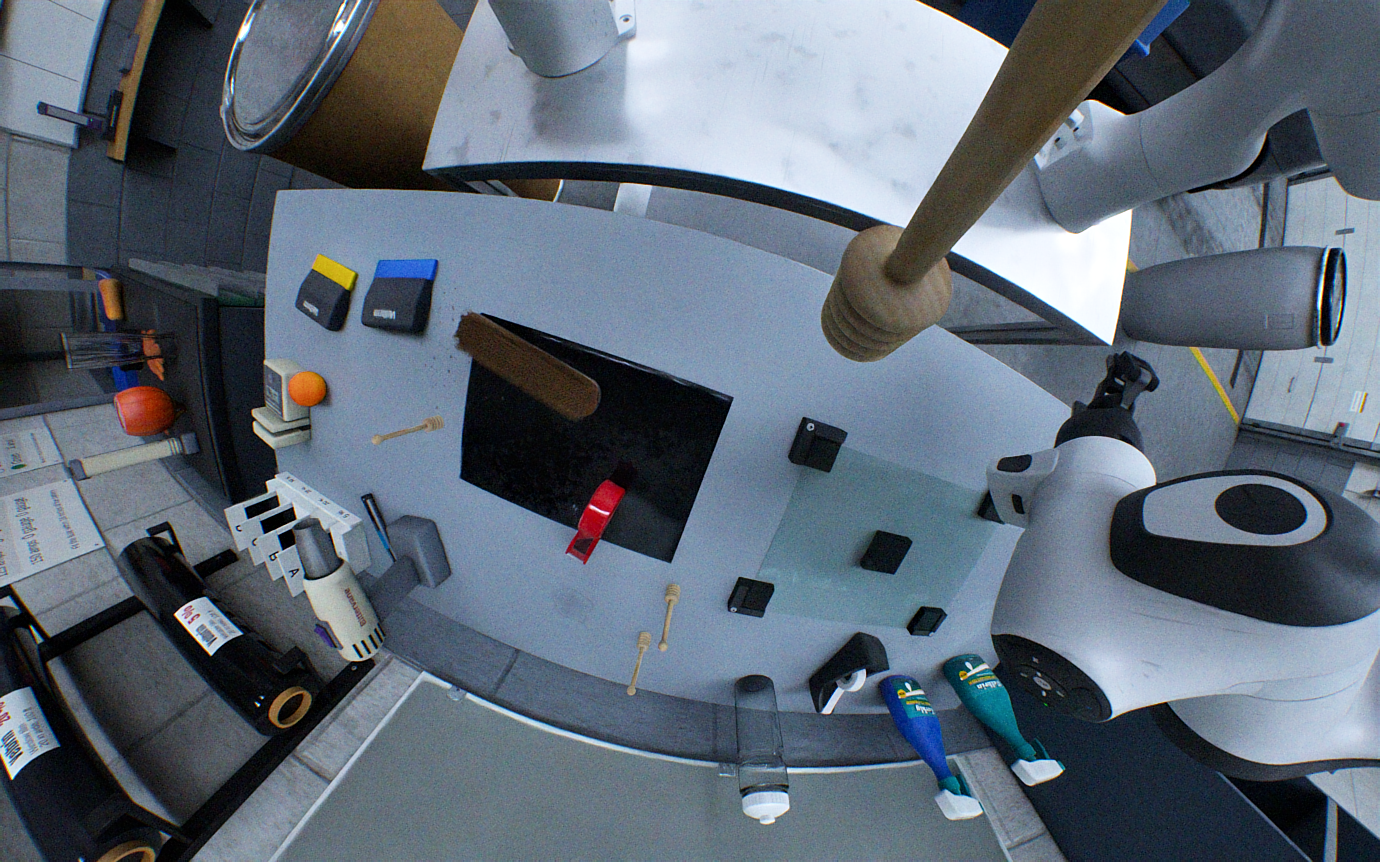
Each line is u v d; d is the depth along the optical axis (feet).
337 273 0.957
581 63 0.798
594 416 1.190
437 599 1.486
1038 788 1.028
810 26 0.769
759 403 1.179
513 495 1.282
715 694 1.632
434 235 0.978
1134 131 0.464
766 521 1.305
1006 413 1.181
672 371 1.148
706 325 1.106
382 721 0.822
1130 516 0.297
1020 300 1.172
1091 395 4.044
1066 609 0.311
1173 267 2.472
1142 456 0.404
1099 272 0.994
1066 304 1.052
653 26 0.774
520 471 1.251
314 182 2.926
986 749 1.457
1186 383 3.889
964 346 1.110
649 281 1.064
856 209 0.999
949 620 1.506
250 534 0.891
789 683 1.607
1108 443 0.456
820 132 0.916
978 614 1.508
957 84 0.807
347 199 0.885
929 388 1.158
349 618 0.781
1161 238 3.101
